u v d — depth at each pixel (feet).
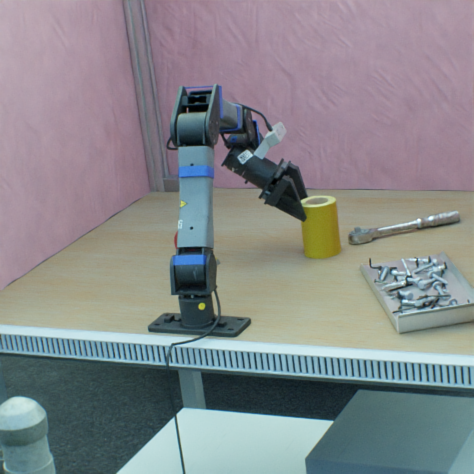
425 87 10.163
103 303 8.911
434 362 7.401
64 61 10.101
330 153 10.679
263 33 10.574
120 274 9.428
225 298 8.724
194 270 8.121
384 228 9.476
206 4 10.695
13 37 9.487
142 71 10.984
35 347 8.572
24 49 9.609
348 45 10.319
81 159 10.362
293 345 7.866
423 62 10.102
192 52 10.901
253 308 8.494
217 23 10.715
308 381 13.920
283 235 9.812
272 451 10.908
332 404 13.330
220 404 13.648
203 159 8.214
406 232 9.539
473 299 8.164
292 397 13.599
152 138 11.162
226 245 9.753
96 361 8.570
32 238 9.788
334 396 13.500
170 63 11.024
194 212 8.217
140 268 9.498
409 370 7.484
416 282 8.489
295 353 7.760
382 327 7.942
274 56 10.610
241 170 9.154
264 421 11.453
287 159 10.873
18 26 9.531
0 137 9.370
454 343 7.588
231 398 13.754
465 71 9.978
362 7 10.155
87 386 14.478
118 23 10.799
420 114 10.250
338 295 8.529
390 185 10.562
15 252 9.578
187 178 8.252
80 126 10.330
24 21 9.599
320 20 10.335
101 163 10.652
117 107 10.848
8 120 9.470
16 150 9.573
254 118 10.875
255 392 13.822
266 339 7.987
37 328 8.640
